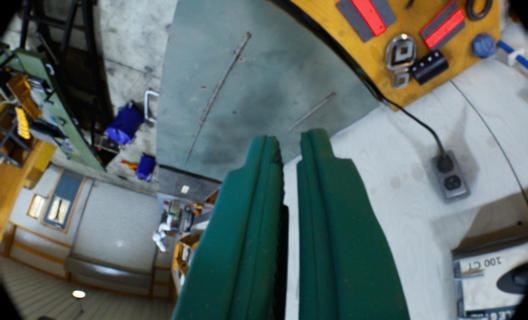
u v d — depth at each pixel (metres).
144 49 0.958
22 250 1.781
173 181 0.950
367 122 0.478
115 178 3.798
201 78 0.336
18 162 1.248
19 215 1.996
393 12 0.181
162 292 4.120
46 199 2.808
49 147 1.898
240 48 0.273
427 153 0.297
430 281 0.203
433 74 0.219
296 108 0.414
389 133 0.402
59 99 0.674
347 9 0.196
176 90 0.362
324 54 0.277
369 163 0.437
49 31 0.541
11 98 0.900
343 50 0.664
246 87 0.361
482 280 0.100
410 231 0.284
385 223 0.343
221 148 0.598
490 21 0.105
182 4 0.192
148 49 0.965
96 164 1.665
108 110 1.505
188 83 0.346
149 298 3.694
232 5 0.203
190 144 0.579
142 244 4.334
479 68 0.189
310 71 0.315
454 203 0.219
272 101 0.397
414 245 0.264
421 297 0.202
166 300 3.983
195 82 0.345
